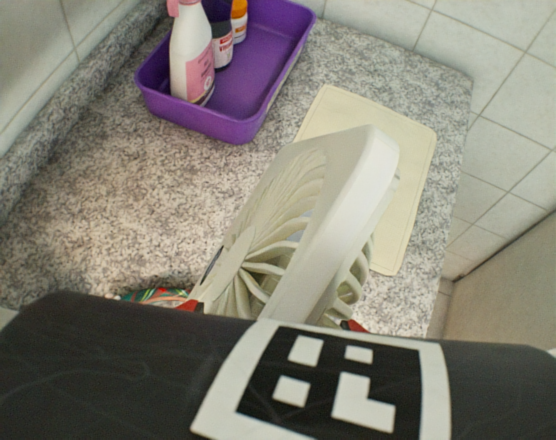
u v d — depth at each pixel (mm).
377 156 98
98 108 662
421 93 766
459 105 767
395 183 105
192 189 616
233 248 158
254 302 137
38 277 528
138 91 686
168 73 700
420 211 648
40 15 482
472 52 778
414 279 595
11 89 492
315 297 98
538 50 709
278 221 125
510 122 881
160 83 688
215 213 603
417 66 800
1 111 490
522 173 993
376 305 572
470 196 1146
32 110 551
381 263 595
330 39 801
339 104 721
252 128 623
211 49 613
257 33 781
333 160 119
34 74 524
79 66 609
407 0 740
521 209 1103
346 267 104
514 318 1053
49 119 569
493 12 688
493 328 1145
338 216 97
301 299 97
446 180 681
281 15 754
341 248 98
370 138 101
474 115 909
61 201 581
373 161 97
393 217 634
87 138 633
